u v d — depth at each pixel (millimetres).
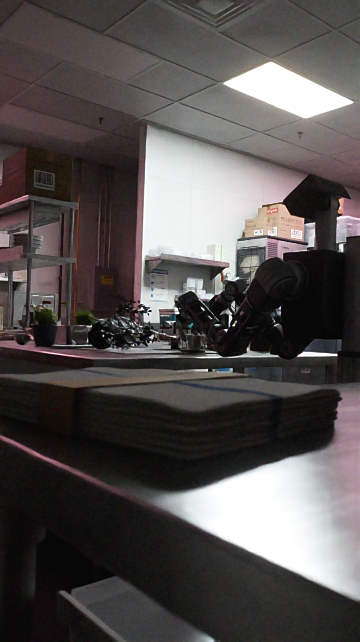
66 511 295
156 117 5886
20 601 454
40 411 399
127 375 499
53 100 5532
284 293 1673
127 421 353
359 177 7904
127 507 251
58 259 3373
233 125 6040
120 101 5496
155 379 450
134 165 7704
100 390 378
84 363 1868
